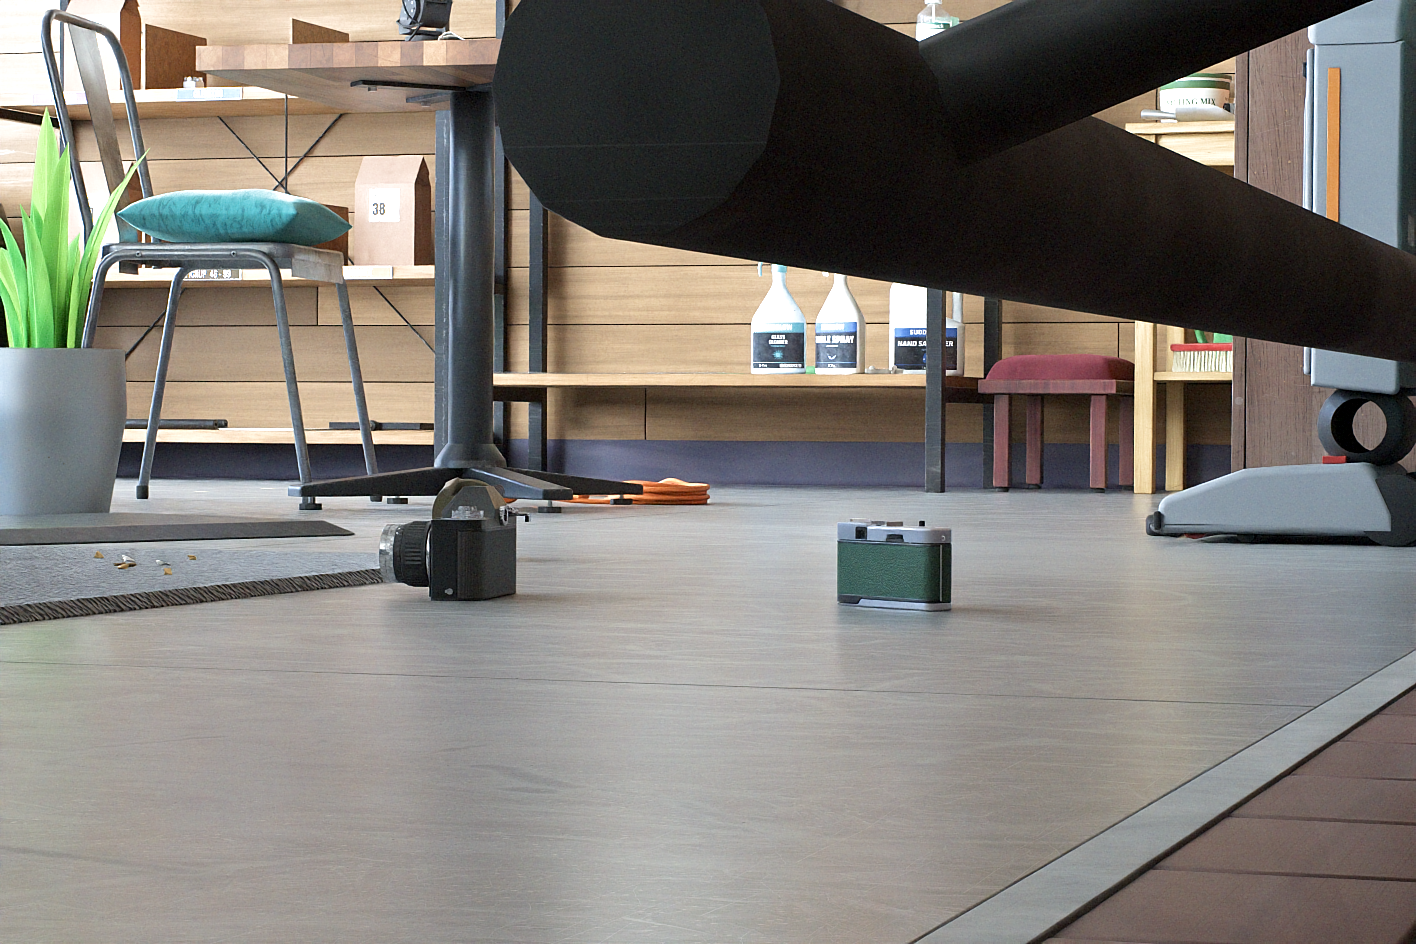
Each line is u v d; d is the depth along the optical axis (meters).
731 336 7.534
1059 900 1.033
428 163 7.776
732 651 2.141
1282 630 2.392
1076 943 0.959
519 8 0.440
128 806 1.277
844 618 2.502
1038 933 0.967
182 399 7.997
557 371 7.675
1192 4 0.500
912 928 0.982
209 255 5.480
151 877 1.082
